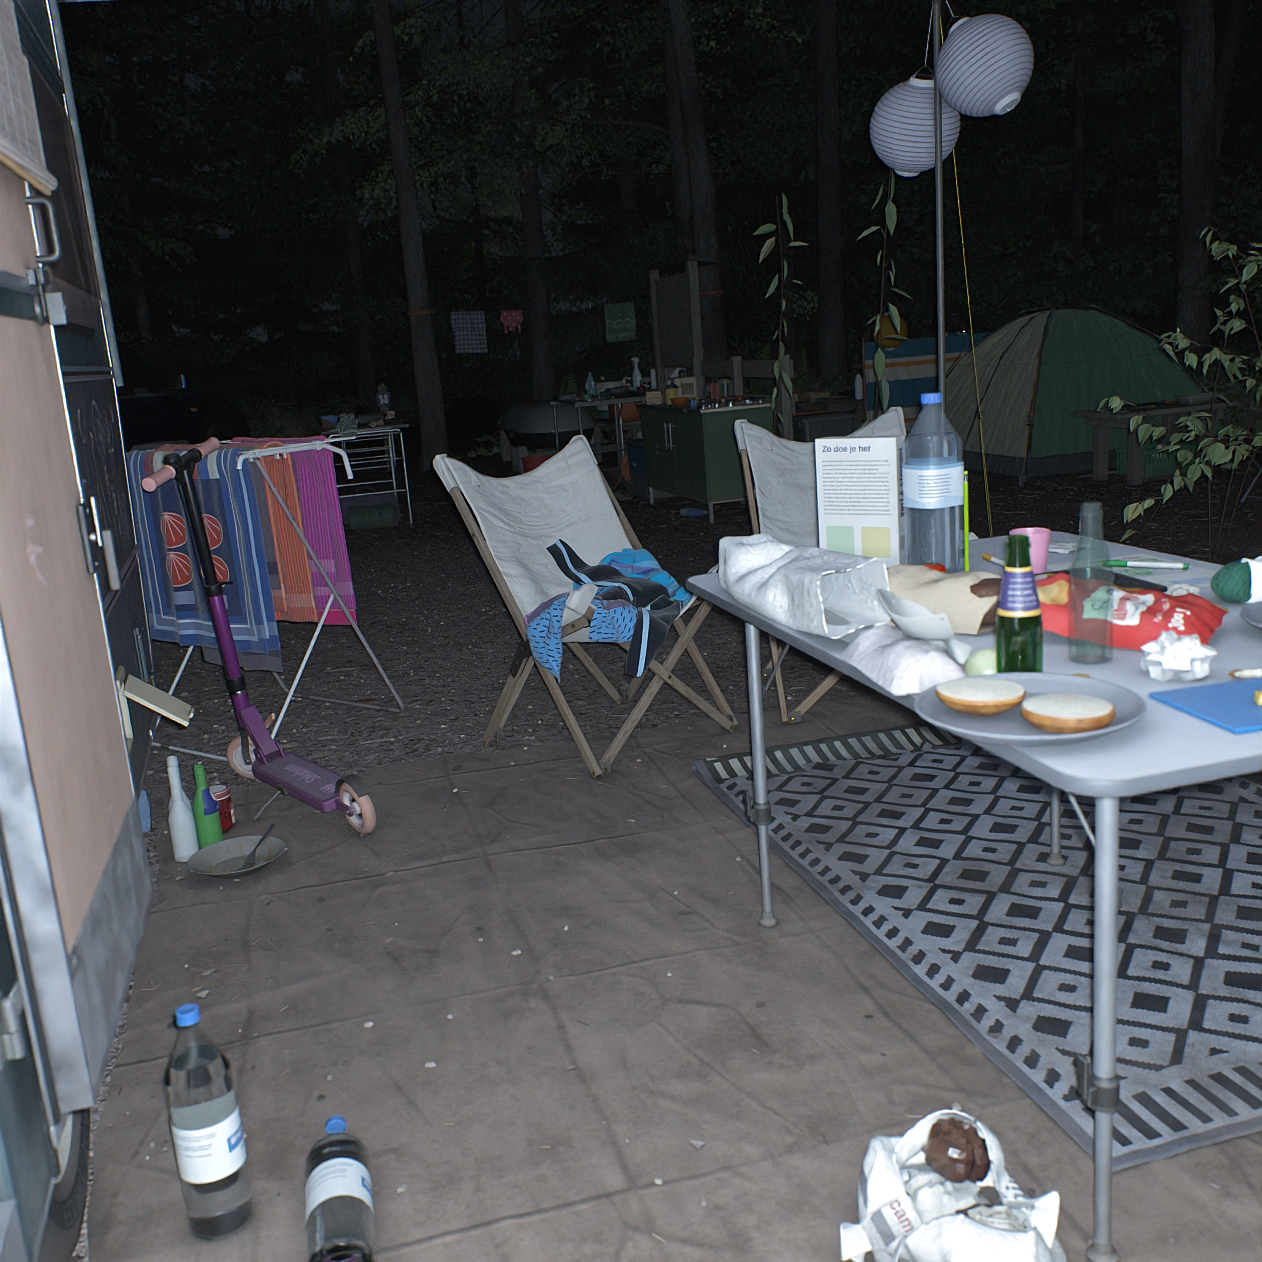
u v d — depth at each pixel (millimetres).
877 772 3253
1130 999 2105
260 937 2595
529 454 11110
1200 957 2229
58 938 1241
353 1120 1949
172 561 3828
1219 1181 1665
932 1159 1586
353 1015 2262
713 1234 1638
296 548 3789
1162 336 4135
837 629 1836
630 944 2445
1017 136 14741
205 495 3667
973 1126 1599
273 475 3761
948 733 3483
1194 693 1465
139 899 1673
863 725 3656
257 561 3659
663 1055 2060
